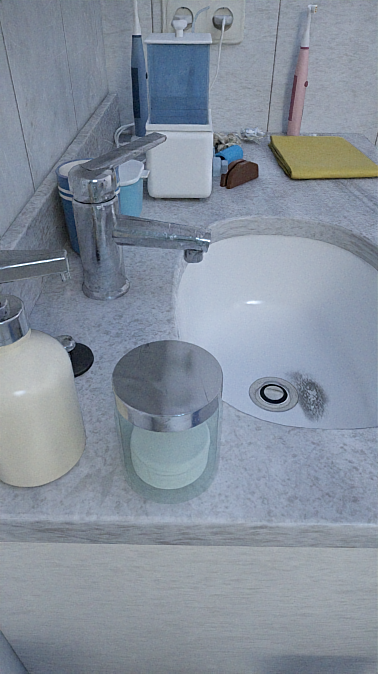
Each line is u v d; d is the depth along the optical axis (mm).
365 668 512
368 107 1007
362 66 959
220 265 713
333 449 350
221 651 484
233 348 701
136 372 287
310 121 1027
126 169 635
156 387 276
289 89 988
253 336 722
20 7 495
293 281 736
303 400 620
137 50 819
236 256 717
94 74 856
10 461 301
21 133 505
